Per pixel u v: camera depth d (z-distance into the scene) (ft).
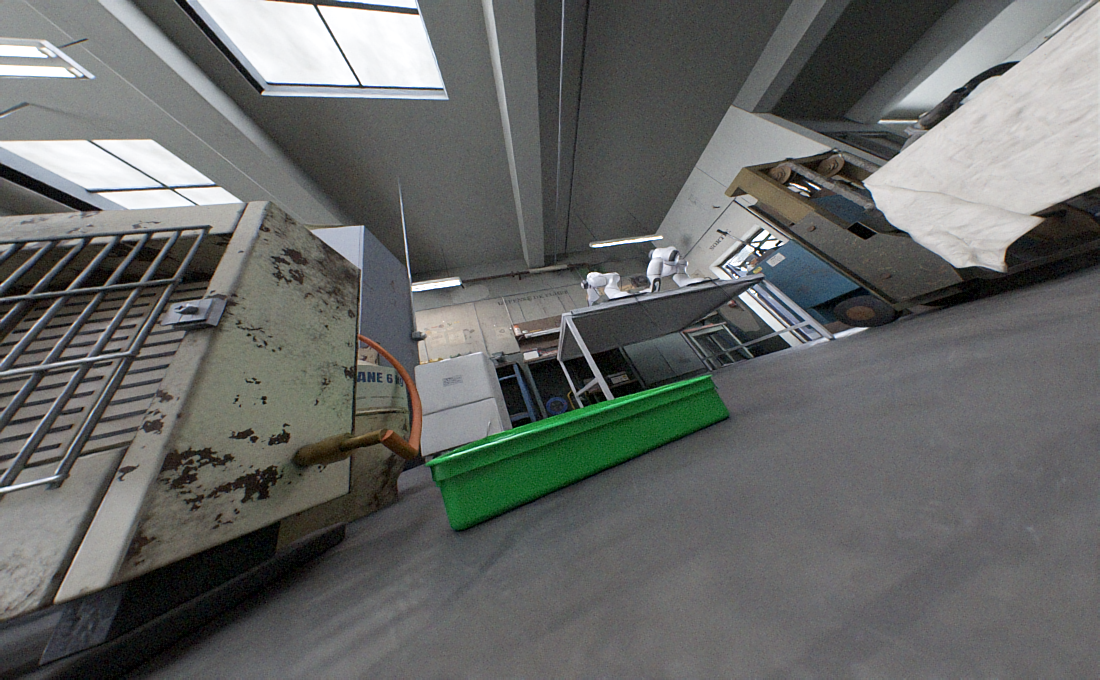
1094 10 1.818
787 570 0.202
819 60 8.370
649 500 0.395
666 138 9.516
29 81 4.727
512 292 12.518
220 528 0.415
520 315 11.723
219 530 0.413
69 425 0.511
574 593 0.245
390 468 1.119
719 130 9.659
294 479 0.552
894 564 0.182
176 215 0.705
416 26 5.957
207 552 0.446
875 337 2.371
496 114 7.282
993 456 0.264
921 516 0.216
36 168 6.306
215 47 4.935
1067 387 0.364
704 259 12.574
